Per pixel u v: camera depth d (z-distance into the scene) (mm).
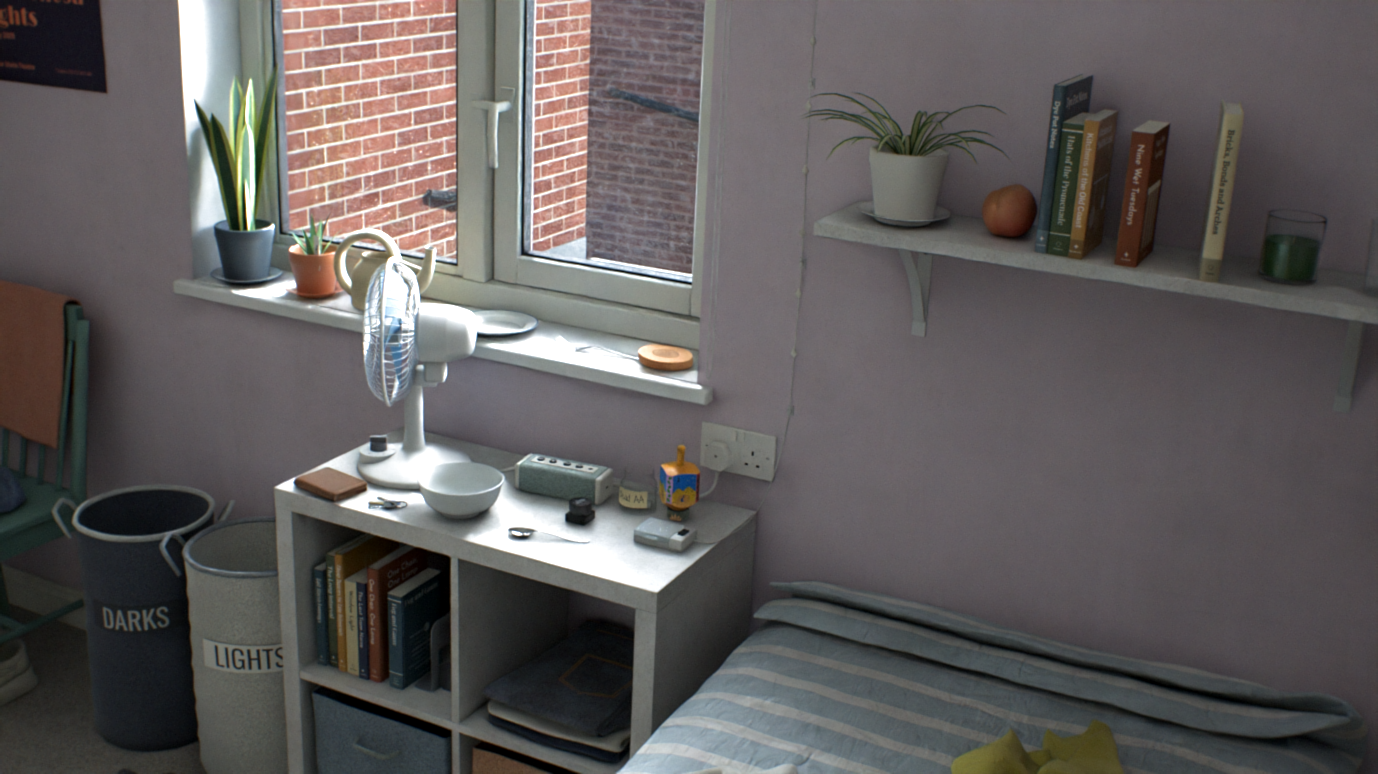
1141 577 2443
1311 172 2162
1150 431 2372
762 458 2695
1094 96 2273
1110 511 2437
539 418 2907
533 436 2925
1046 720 2315
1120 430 2394
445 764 2732
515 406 2925
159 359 3340
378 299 3036
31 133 3336
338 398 3128
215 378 3276
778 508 2718
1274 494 2309
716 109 2564
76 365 3266
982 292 2437
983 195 2393
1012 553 2535
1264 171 2191
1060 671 2399
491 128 2933
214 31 3143
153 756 3194
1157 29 2206
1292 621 2349
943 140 2399
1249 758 2229
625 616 2940
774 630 2562
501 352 2868
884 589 2664
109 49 3161
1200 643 2427
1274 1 2123
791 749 2208
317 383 3143
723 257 2633
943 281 2462
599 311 2982
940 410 2525
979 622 2526
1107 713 2347
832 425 2624
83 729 3277
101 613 3104
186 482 3406
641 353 2794
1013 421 2472
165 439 3400
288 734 2885
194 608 2987
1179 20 2189
